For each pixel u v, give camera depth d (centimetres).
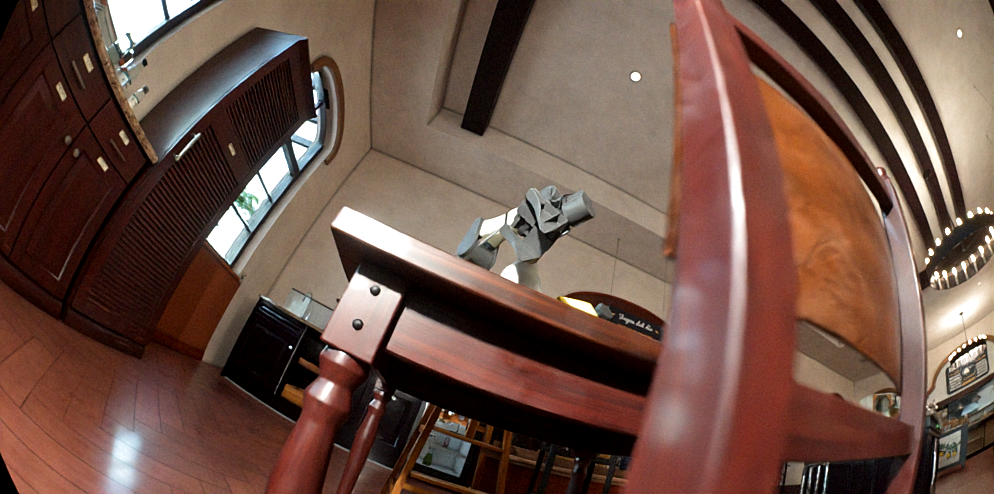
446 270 35.7
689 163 13.4
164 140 94.8
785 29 180.0
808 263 13.8
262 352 243.5
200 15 98.9
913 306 17.5
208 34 113.2
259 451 115.8
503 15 271.2
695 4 17.8
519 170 411.1
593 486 306.8
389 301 36.3
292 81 164.9
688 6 19.2
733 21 21.0
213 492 54.2
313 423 28.1
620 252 479.5
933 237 221.4
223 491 59.1
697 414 7.4
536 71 338.4
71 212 44.4
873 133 193.5
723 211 9.9
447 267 35.9
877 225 20.8
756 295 8.0
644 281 488.5
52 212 33.5
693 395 7.9
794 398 8.2
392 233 35.8
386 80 348.2
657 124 341.9
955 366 191.6
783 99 21.7
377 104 382.9
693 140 13.7
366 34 286.9
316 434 27.7
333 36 238.1
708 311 8.9
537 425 106.3
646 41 269.7
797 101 23.0
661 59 279.0
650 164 390.2
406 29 286.8
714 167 11.3
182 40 96.7
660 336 401.0
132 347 91.1
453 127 403.2
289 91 168.1
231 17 122.5
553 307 37.4
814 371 535.6
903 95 149.1
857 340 12.9
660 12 240.0
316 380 31.2
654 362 37.8
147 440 48.2
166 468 45.1
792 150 17.8
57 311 38.6
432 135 403.9
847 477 116.9
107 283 71.5
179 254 122.5
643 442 8.9
